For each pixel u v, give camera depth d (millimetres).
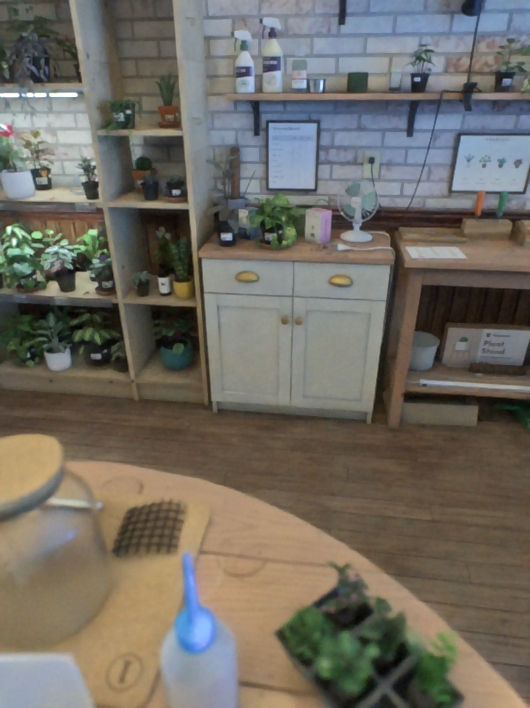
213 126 2173
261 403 2316
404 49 1939
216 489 703
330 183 2220
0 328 2568
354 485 1962
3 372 2522
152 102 2156
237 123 2151
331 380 2213
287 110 2099
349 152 2147
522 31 1865
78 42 1747
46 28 2071
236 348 2199
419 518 1810
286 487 1954
